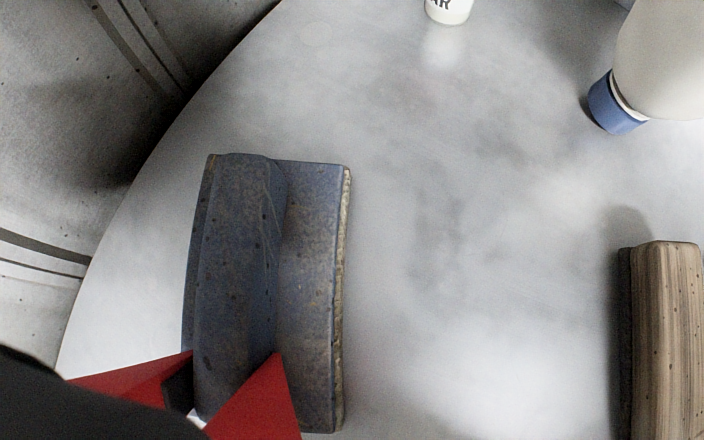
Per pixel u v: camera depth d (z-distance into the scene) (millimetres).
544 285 158
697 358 132
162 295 100
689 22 125
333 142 152
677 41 131
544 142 189
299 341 103
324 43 170
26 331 53
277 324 102
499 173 173
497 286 151
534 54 213
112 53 92
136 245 102
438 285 143
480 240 157
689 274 148
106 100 97
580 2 251
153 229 108
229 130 137
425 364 128
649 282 147
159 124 139
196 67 153
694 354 132
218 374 69
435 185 160
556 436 130
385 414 115
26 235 59
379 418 113
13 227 52
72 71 73
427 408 121
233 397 55
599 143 201
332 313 112
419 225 151
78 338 72
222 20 157
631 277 162
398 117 168
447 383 127
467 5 187
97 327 80
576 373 145
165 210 113
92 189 101
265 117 145
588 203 183
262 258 91
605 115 192
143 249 103
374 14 187
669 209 200
